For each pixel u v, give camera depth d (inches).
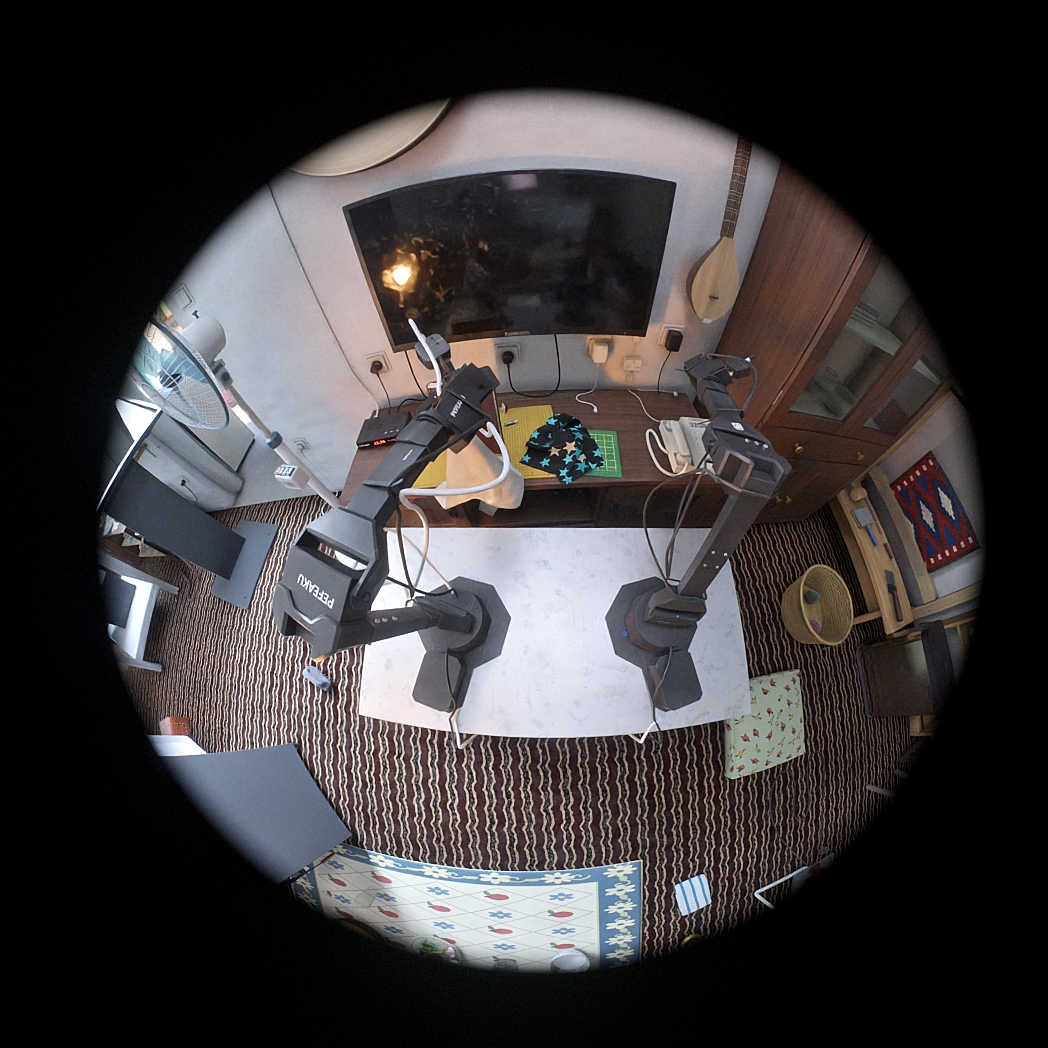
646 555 27.05
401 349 27.36
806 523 50.93
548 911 21.95
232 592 44.83
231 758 19.47
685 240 19.96
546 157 13.45
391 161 11.71
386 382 35.16
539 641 23.73
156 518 27.44
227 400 78.35
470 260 19.82
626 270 21.09
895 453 42.69
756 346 23.87
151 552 46.26
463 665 21.66
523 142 12.05
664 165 13.16
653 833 28.10
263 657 39.63
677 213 17.44
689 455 29.91
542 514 40.34
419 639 23.77
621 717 20.63
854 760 27.34
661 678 20.08
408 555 27.45
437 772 33.39
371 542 8.85
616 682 21.98
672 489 32.56
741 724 32.23
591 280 22.23
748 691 20.65
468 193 14.19
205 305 16.27
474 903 22.47
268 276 17.50
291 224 13.71
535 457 32.29
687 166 12.77
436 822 29.47
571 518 39.98
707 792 30.38
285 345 25.97
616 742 35.47
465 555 27.38
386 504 10.05
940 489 28.28
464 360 33.96
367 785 31.37
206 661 37.49
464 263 20.00
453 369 16.57
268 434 26.30
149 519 25.89
